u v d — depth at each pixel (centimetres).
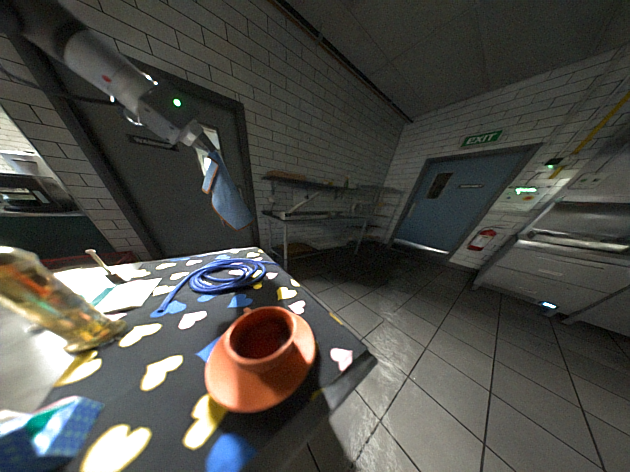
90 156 91.5
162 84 19.7
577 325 126.1
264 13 101.6
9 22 13.3
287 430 13.8
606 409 71.4
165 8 81.7
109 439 12.6
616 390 79.8
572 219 143.7
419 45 122.1
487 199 188.1
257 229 180.8
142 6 78.0
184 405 14.9
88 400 13.4
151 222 128.5
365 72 150.9
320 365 19.3
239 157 140.1
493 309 139.0
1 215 90.0
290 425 14.1
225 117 121.2
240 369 17.6
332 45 120.9
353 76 154.1
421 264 235.5
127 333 21.7
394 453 54.4
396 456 53.8
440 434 59.8
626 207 124.1
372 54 132.2
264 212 173.5
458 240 220.7
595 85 120.4
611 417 68.7
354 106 171.2
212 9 89.8
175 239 144.7
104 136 94.8
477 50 122.7
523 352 97.8
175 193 127.7
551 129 140.9
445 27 108.3
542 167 147.5
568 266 112.8
